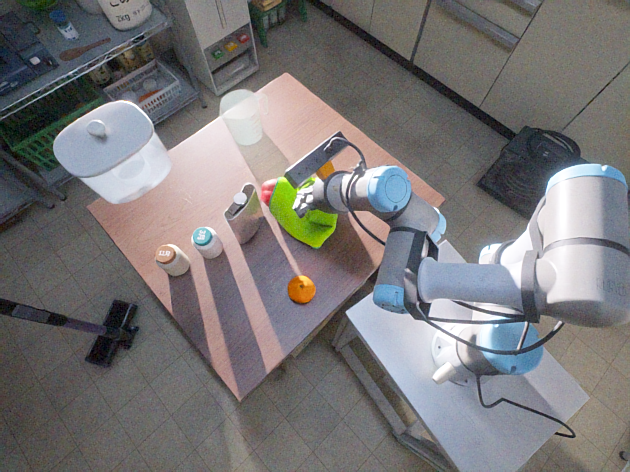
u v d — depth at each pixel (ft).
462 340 1.493
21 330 4.566
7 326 4.585
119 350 4.473
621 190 1.198
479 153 5.730
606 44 3.956
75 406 4.214
